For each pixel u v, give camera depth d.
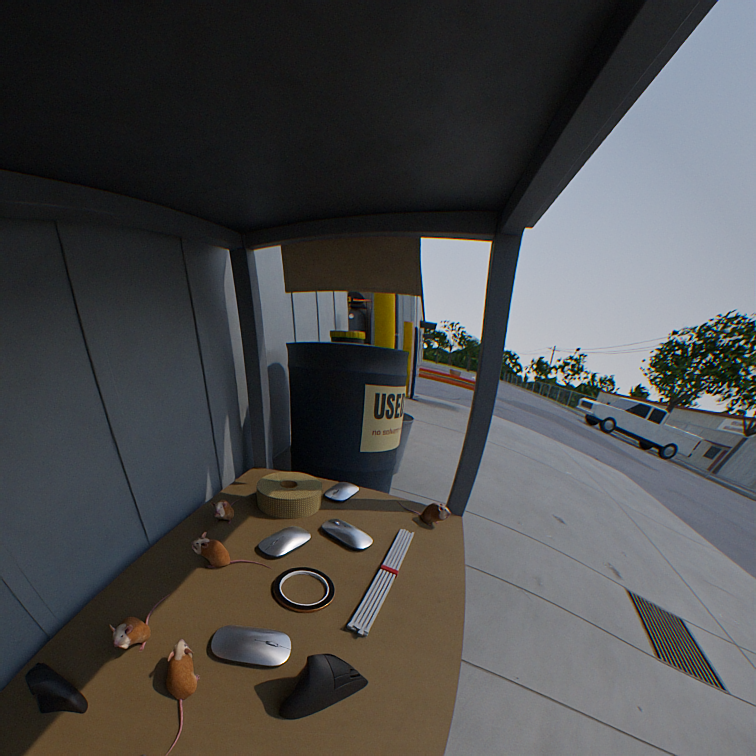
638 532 0.705
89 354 0.352
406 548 0.499
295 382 0.712
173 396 0.540
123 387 0.439
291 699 0.319
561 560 0.675
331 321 0.995
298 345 0.606
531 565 0.685
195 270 0.386
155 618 0.475
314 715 0.336
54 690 0.346
